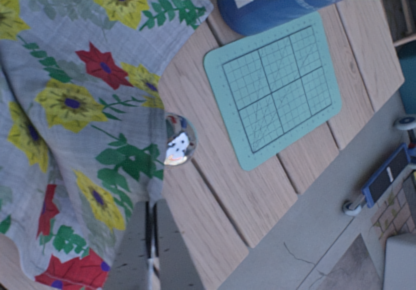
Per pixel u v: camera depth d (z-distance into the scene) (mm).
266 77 368
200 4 319
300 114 400
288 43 381
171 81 310
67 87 199
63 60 220
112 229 207
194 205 333
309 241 1488
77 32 244
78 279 275
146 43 293
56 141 184
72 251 272
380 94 488
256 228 379
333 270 1594
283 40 377
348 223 1630
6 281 251
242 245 370
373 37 469
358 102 461
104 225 215
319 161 427
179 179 322
